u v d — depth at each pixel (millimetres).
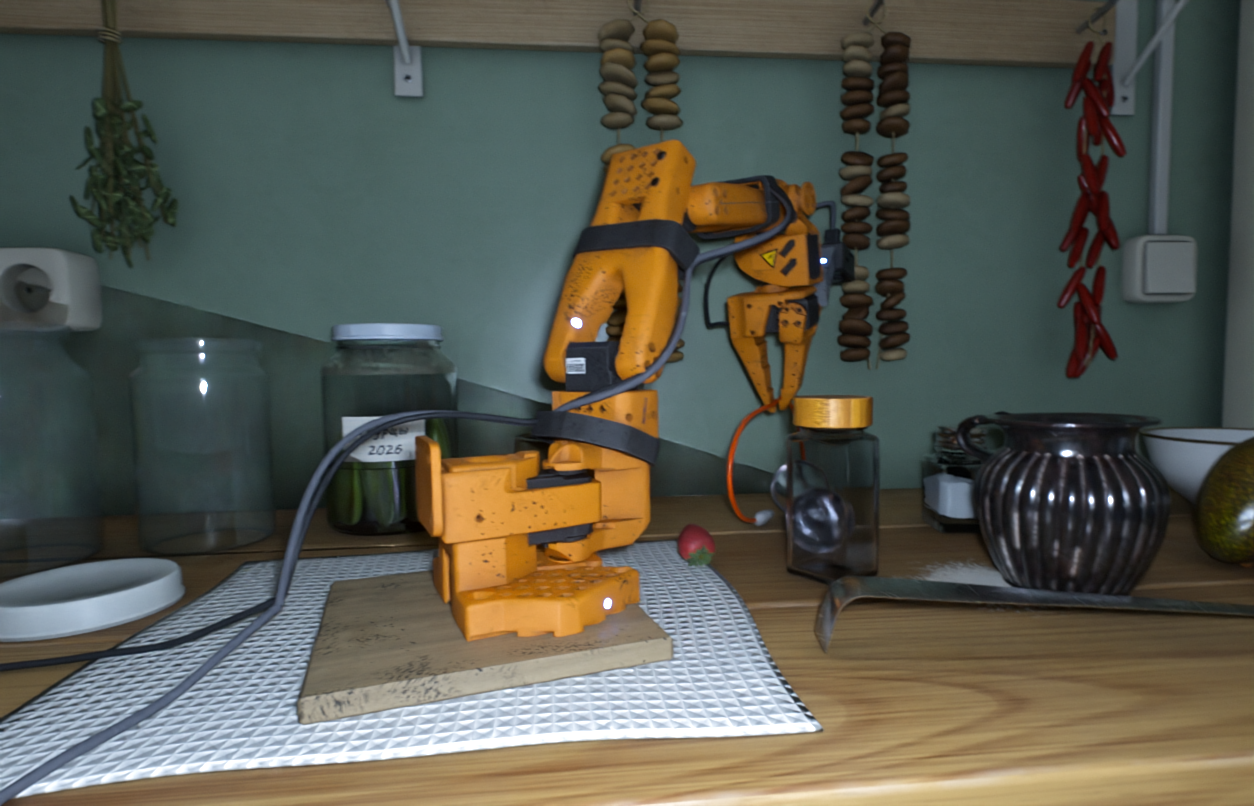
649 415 363
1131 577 349
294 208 619
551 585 313
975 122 680
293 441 633
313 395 632
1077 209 647
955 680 275
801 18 638
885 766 218
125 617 351
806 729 238
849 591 298
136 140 602
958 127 678
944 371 694
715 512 592
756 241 389
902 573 415
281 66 610
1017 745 228
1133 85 688
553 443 353
